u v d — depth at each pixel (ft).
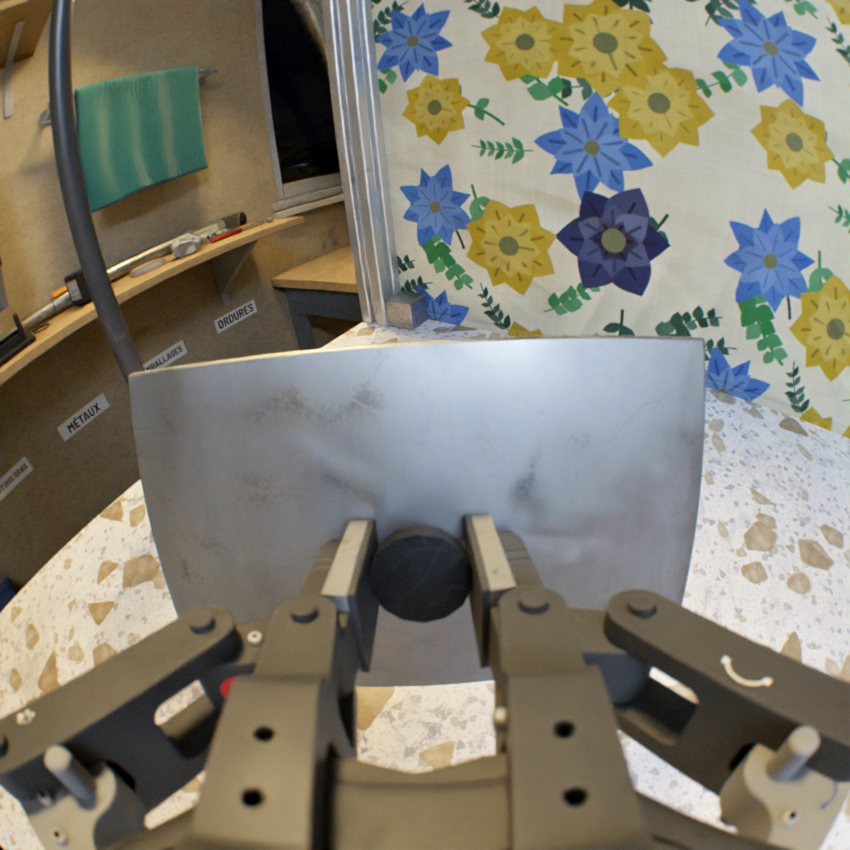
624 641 0.173
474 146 1.105
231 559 0.347
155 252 2.296
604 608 0.362
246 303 3.436
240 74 2.333
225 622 0.187
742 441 0.916
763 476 0.804
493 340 0.330
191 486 0.338
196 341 3.067
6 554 1.629
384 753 0.455
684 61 0.601
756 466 0.835
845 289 0.666
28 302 1.612
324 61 2.755
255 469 0.337
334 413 0.333
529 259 1.257
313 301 3.542
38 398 1.854
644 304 1.120
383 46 0.985
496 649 0.208
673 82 0.663
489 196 1.193
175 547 0.345
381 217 1.409
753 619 0.529
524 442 0.339
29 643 0.493
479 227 1.282
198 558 0.347
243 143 2.736
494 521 0.347
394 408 0.334
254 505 0.341
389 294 1.616
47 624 0.553
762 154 0.639
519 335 1.453
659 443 0.343
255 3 2.009
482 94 0.973
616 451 0.343
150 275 1.878
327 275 3.355
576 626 0.201
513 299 1.380
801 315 0.808
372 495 0.342
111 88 1.312
